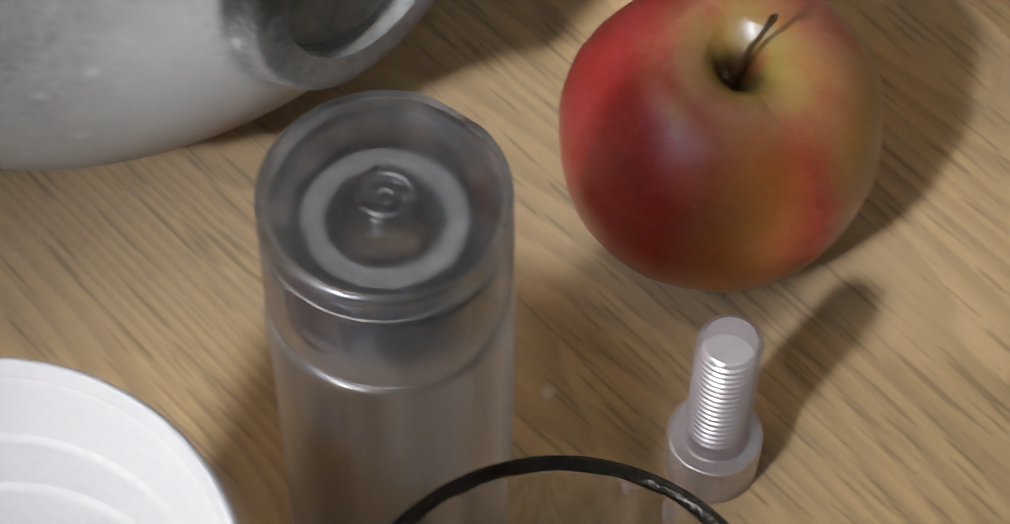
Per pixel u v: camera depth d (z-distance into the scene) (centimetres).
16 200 51.7
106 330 50.2
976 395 50.0
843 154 47.3
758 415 49.6
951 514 48.6
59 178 52.0
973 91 53.9
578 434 49.3
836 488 48.8
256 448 48.9
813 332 50.6
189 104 44.7
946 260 51.6
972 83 54.0
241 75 44.3
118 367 49.8
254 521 48.1
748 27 47.6
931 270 51.5
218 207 51.8
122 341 50.1
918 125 53.4
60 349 49.9
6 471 38.9
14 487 39.2
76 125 44.6
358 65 46.1
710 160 46.4
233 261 51.1
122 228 51.5
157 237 51.4
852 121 47.4
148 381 49.6
